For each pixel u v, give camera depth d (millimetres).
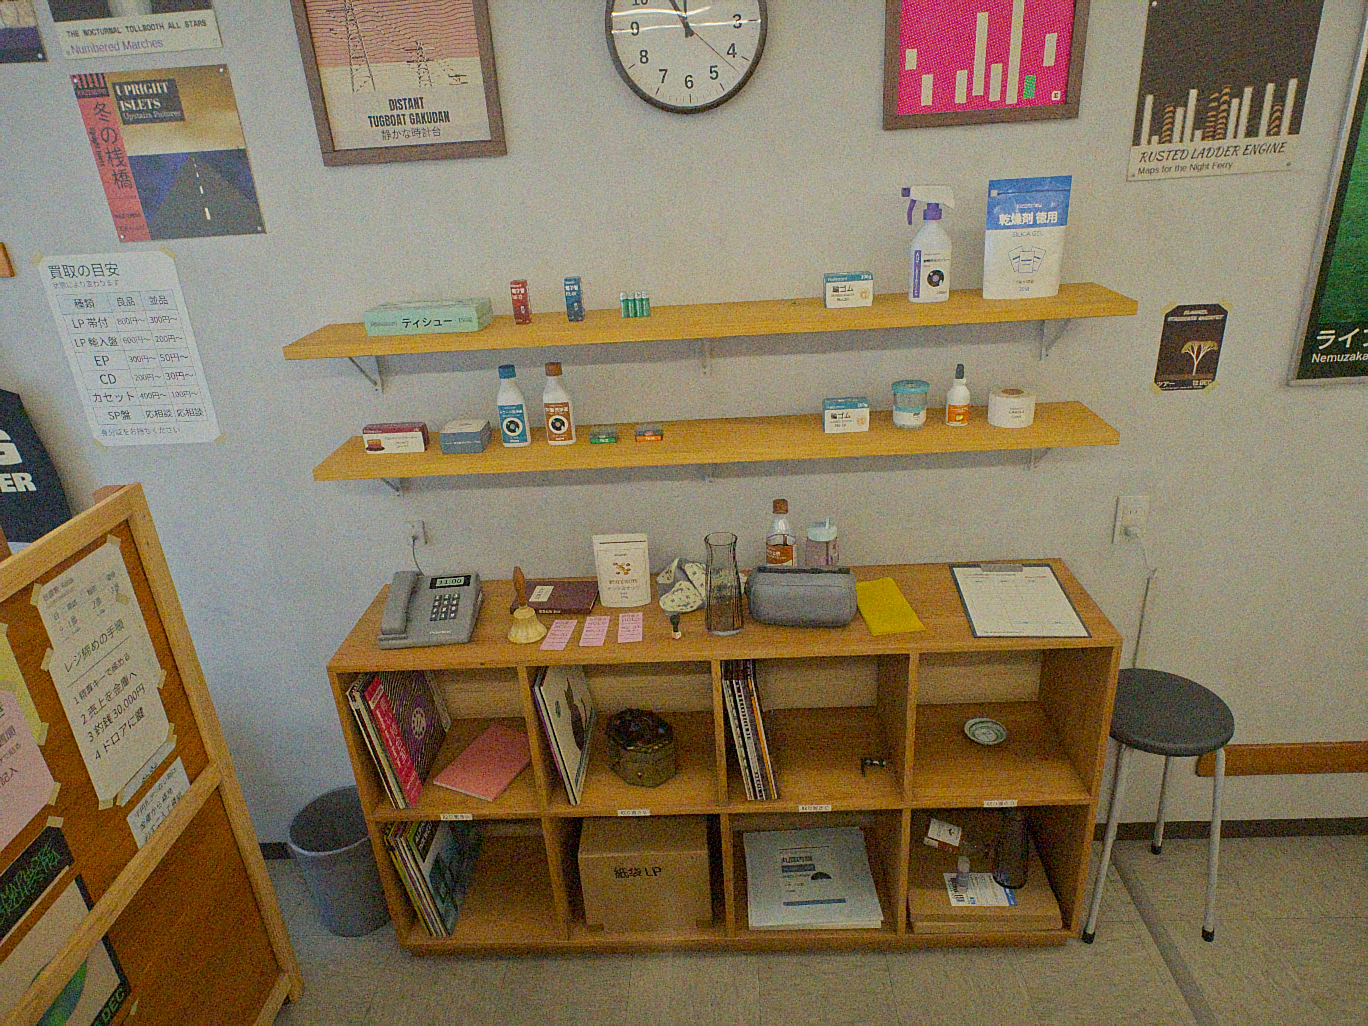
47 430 2059
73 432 2059
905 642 1800
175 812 1706
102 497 1603
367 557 2164
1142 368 1919
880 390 1957
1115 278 1847
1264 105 1706
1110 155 1754
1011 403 1784
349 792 2373
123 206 1850
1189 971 2058
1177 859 2363
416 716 2115
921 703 2262
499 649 1870
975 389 1950
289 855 2554
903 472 2032
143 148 1803
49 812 1421
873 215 1813
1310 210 1782
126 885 1561
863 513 2076
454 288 1899
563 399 1835
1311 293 1830
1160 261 1830
